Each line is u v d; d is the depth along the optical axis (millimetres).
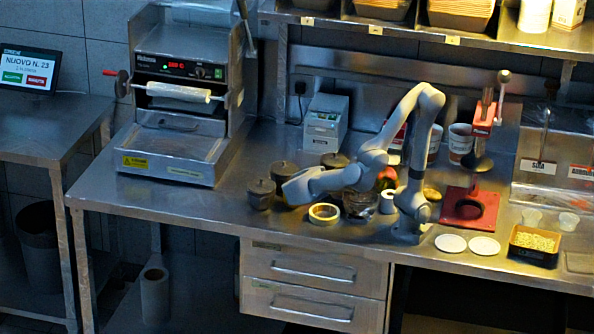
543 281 2906
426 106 2803
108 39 3693
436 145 3368
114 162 3281
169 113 3320
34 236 3758
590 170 3149
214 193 3224
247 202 3186
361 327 3176
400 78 3450
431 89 2814
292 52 3502
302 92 3534
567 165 3235
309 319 3212
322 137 3420
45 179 4104
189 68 3230
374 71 3461
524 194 3265
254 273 3172
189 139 3310
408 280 3909
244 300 3239
